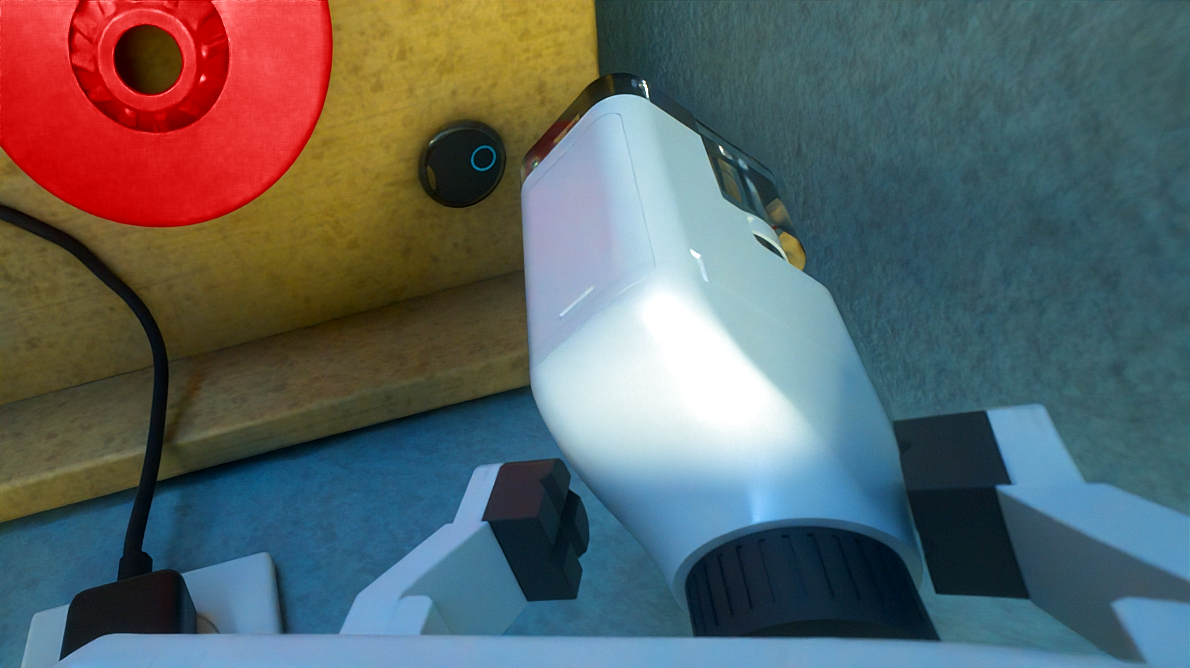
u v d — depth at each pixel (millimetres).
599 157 162
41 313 380
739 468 120
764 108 305
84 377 398
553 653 97
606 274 139
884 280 267
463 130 355
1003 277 224
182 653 128
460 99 357
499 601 139
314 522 312
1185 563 86
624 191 149
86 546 331
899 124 244
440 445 334
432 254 388
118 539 330
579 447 137
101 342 390
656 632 240
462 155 360
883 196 258
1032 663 75
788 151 298
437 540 137
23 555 336
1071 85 199
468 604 136
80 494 343
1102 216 199
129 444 342
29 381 395
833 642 83
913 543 116
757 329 130
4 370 391
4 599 316
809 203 294
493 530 137
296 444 346
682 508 126
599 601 254
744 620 111
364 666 108
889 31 240
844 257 283
